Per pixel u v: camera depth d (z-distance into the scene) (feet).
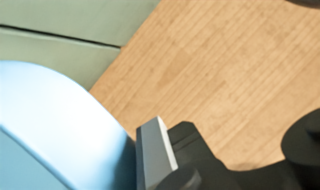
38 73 0.241
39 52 0.773
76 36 0.840
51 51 0.806
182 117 1.048
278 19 0.924
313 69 0.895
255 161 0.969
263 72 0.947
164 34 1.057
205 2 1.001
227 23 0.979
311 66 0.897
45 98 0.216
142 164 0.192
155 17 1.066
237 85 0.977
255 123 0.963
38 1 0.643
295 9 0.904
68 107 0.227
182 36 1.034
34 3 0.638
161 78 1.069
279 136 0.940
